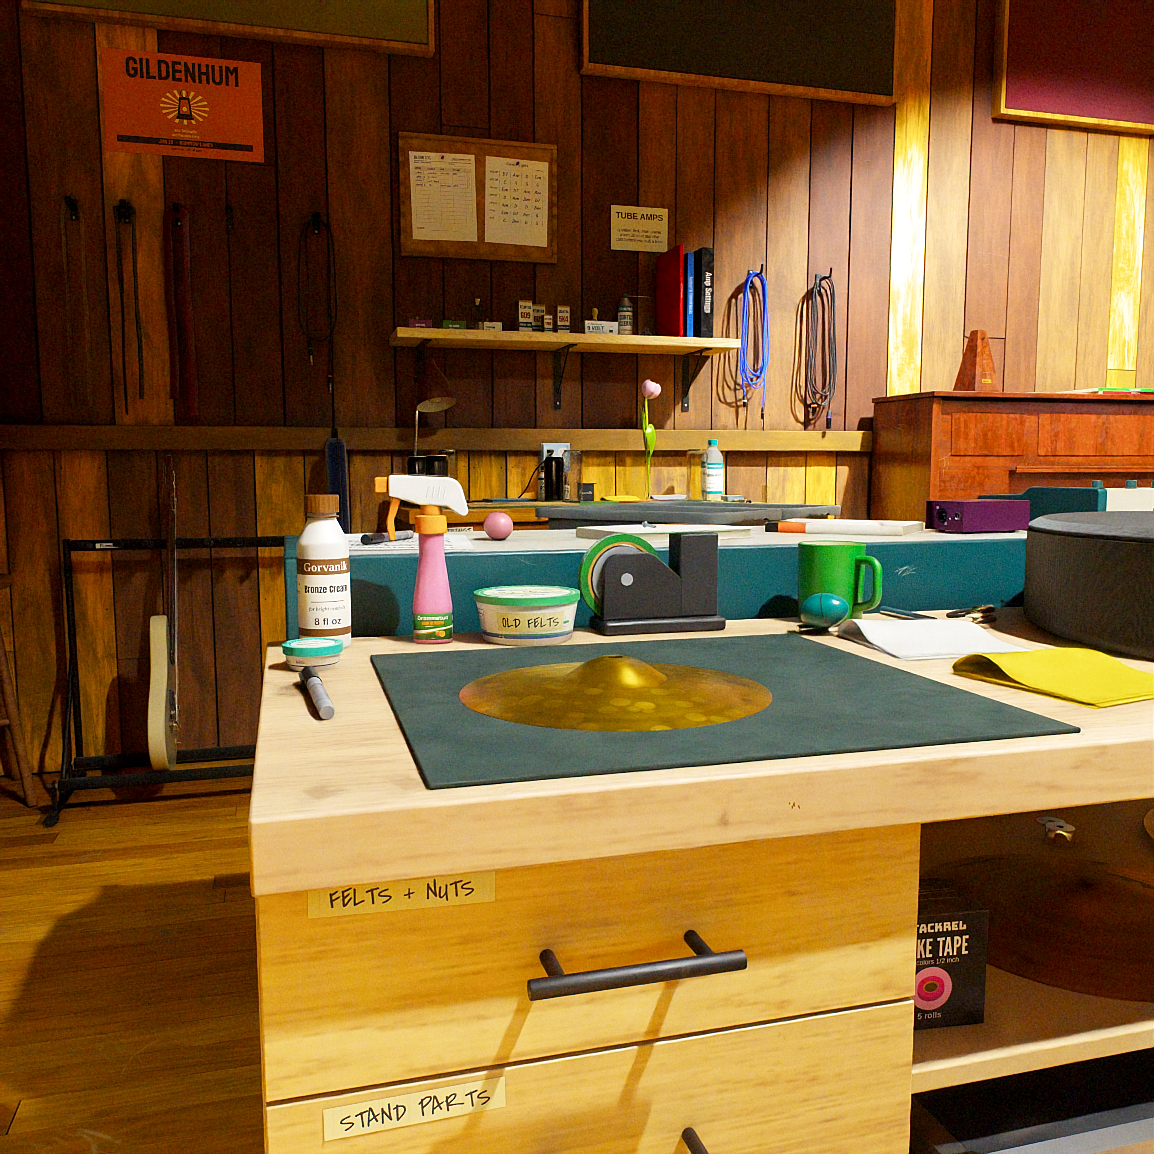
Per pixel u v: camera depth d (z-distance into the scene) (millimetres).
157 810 2889
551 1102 644
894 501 3727
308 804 569
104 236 3137
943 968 809
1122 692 826
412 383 3421
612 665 812
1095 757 695
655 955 653
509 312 3485
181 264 3190
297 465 3350
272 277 3266
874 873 691
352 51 3261
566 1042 642
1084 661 913
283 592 3380
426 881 606
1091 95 3959
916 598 1361
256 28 3126
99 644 3243
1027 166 3976
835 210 3775
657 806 609
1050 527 1110
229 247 3223
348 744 692
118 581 3237
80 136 3078
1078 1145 792
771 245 3720
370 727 737
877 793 650
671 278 3458
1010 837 1231
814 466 3861
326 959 595
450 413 3467
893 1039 710
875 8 3676
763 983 677
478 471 3514
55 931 2135
